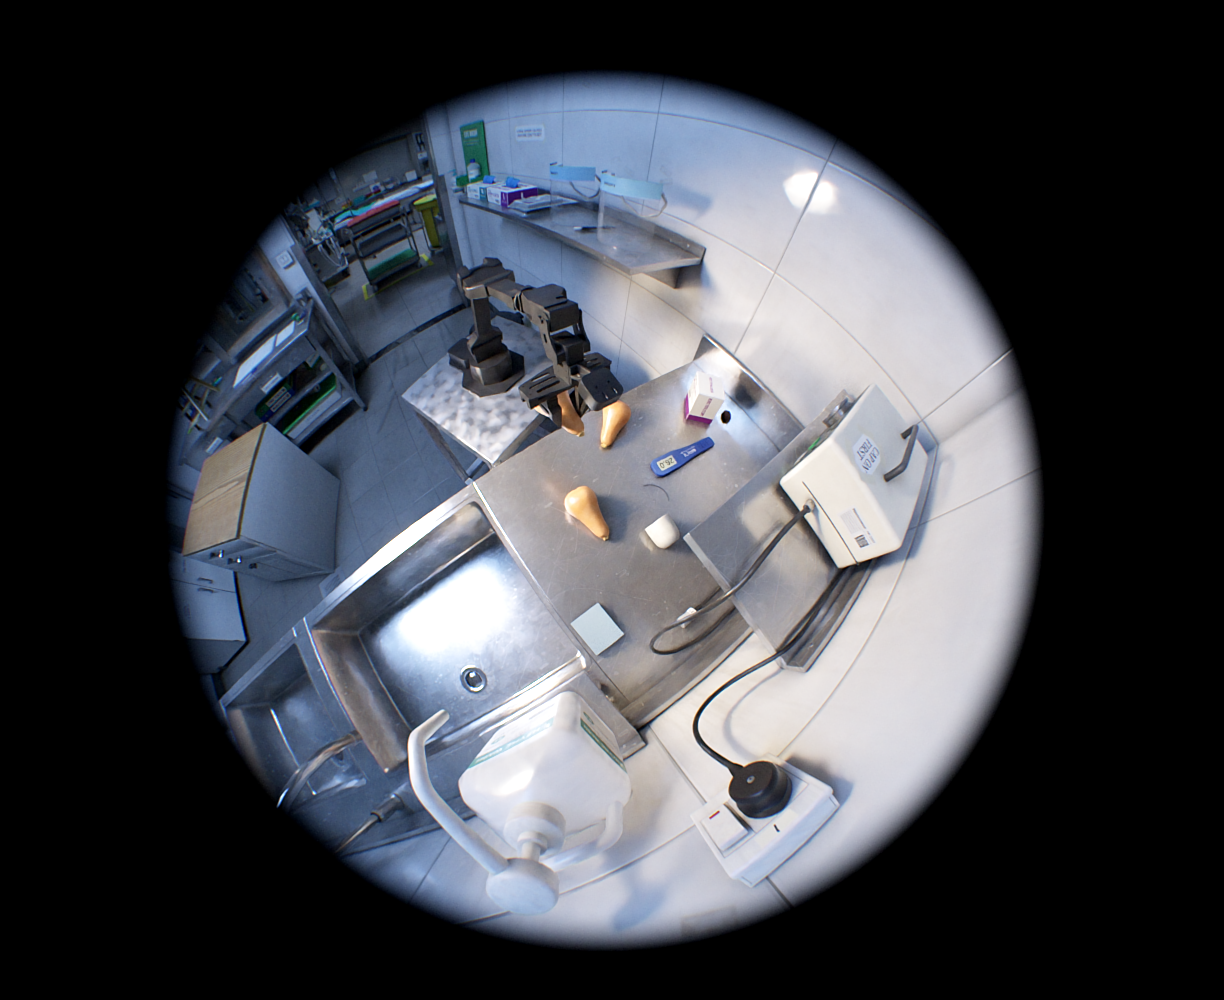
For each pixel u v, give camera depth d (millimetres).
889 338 348
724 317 687
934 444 364
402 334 2059
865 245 265
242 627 1050
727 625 619
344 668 572
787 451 414
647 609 637
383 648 733
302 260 826
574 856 143
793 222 343
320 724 582
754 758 208
